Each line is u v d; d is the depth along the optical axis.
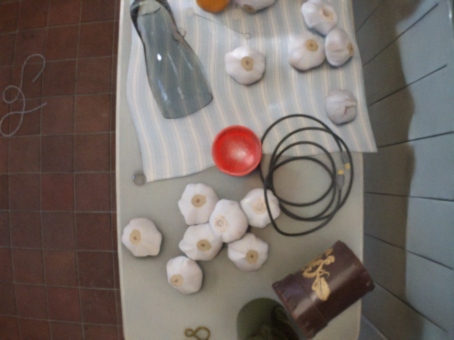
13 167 1.445
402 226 0.638
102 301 1.433
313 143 0.553
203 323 0.554
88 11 1.459
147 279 0.556
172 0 0.564
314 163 0.559
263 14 0.564
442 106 0.495
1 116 1.450
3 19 1.460
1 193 1.443
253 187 0.559
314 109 0.560
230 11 0.564
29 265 1.436
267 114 0.560
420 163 0.571
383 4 0.674
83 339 1.433
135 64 0.561
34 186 1.444
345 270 0.473
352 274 0.470
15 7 1.461
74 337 1.430
